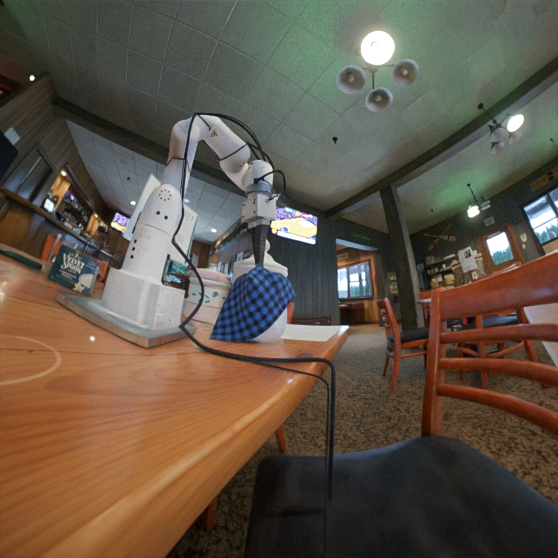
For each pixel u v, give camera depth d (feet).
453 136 8.399
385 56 4.073
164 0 3.959
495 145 6.057
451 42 4.862
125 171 12.018
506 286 0.742
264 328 1.029
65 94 5.757
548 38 2.954
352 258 23.034
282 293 1.251
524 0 2.462
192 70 6.396
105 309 0.533
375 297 17.888
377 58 4.177
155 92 6.991
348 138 9.347
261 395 0.335
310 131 9.085
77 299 0.473
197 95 7.373
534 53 3.736
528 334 0.423
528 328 0.441
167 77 6.487
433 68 5.904
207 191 13.851
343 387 3.485
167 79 6.563
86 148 9.627
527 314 3.861
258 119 8.551
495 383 1.507
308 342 1.105
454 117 7.618
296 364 0.636
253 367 0.557
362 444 1.227
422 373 3.306
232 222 18.576
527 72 4.525
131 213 19.468
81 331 0.299
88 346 0.249
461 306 1.033
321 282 12.014
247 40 5.637
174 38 5.205
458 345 2.782
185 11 4.471
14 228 2.655
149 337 0.489
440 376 0.790
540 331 0.365
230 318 1.100
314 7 4.725
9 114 2.873
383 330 11.891
